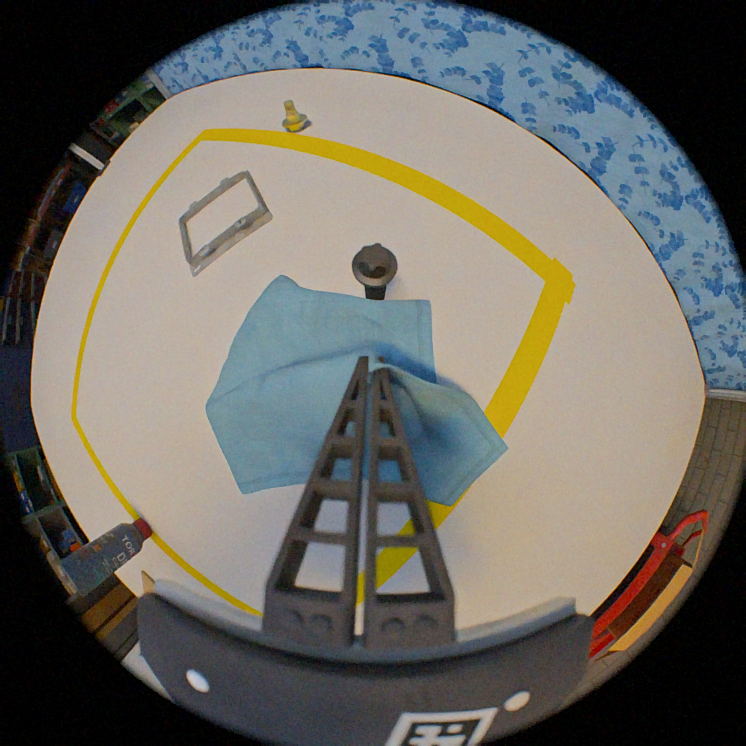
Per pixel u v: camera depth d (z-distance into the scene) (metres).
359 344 0.181
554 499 0.187
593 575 0.192
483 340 0.183
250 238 0.181
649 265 0.175
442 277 0.182
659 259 0.166
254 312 0.168
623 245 0.176
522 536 0.188
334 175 0.179
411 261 0.181
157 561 0.197
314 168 0.178
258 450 0.181
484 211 0.179
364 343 0.180
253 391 0.150
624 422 0.184
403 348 0.182
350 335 0.178
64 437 0.195
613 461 0.185
